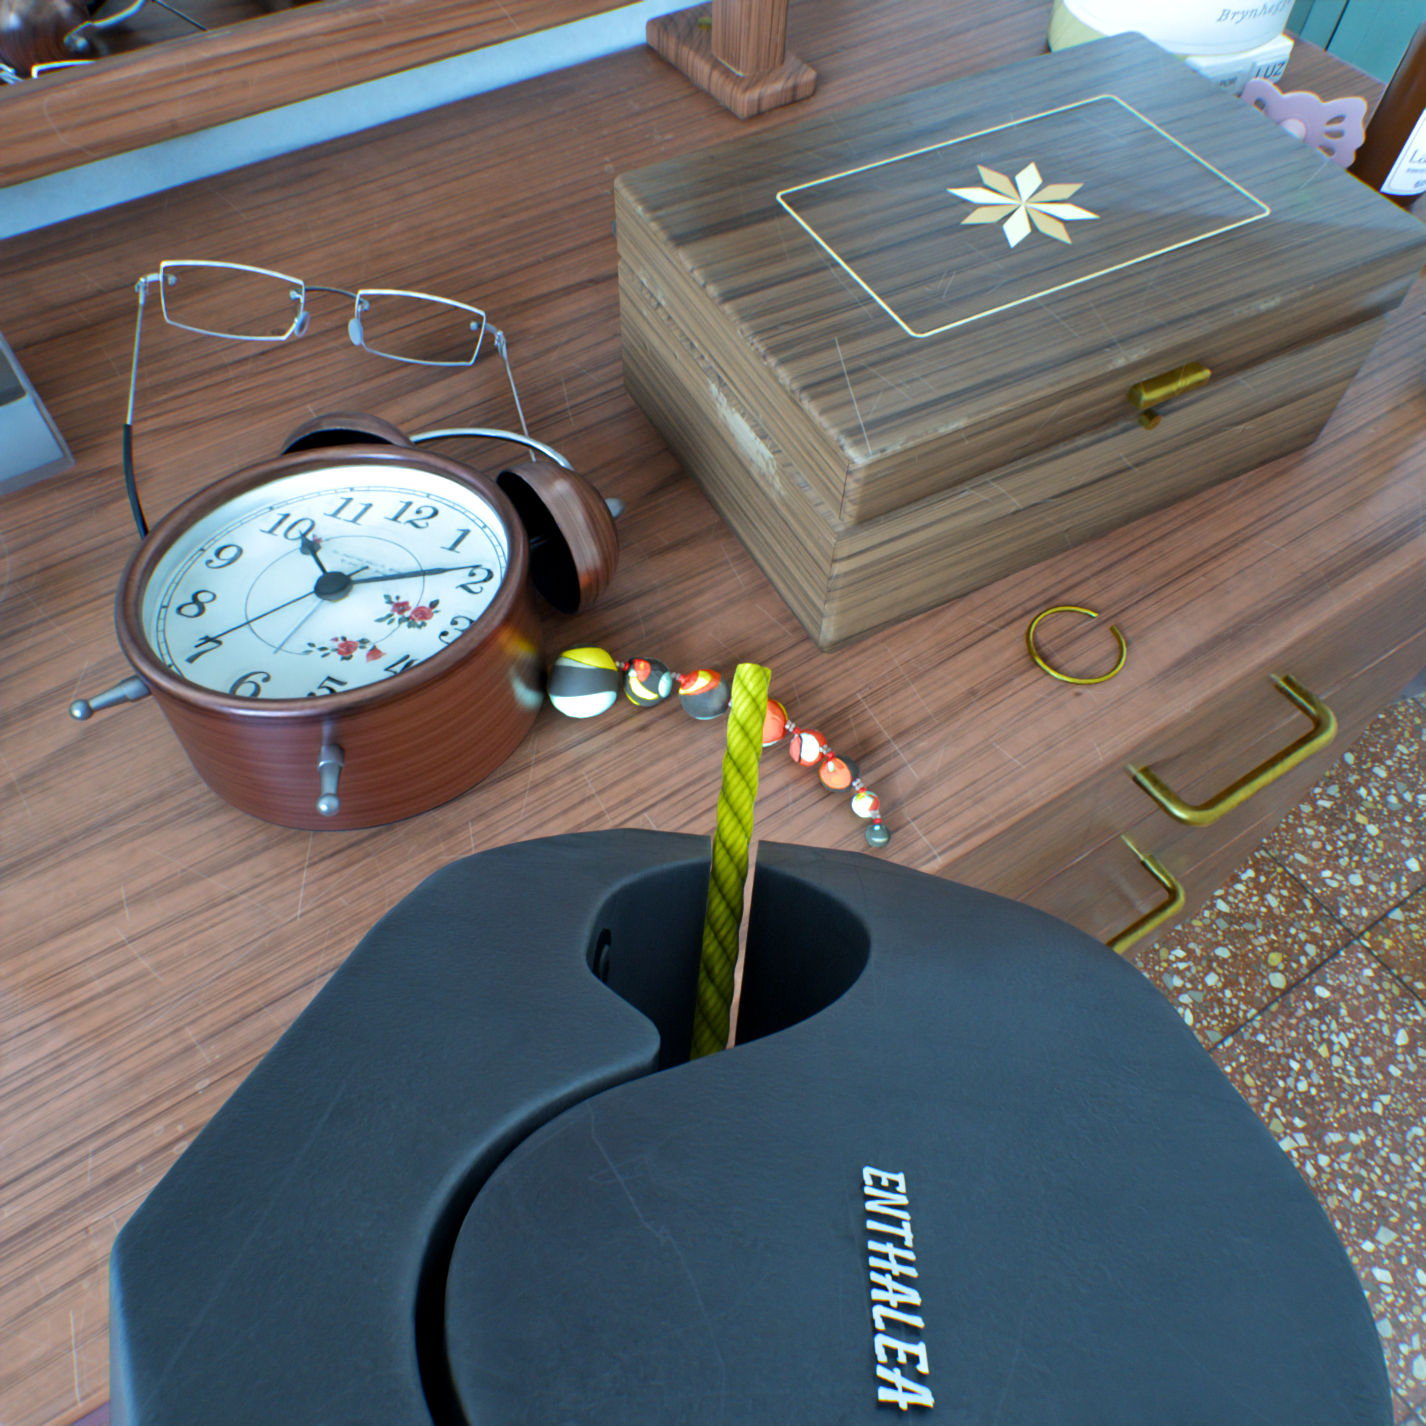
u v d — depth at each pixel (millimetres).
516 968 85
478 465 442
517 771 366
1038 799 366
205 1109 306
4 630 394
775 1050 76
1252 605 410
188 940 332
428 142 567
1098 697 386
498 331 461
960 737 376
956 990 88
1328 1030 1141
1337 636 520
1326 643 518
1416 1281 1016
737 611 404
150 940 332
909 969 91
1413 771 1313
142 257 511
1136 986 93
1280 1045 1132
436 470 364
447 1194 59
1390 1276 1017
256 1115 63
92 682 382
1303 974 1174
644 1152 64
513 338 485
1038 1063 78
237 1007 322
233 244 518
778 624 401
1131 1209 63
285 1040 71
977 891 124
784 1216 59
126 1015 320
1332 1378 52
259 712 295
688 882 124
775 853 138
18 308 490
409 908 94
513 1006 79
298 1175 59
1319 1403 50
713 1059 74
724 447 396
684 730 376
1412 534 431
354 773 317
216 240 519
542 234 526
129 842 350
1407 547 427
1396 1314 1001
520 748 371
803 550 371
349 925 336
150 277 417
